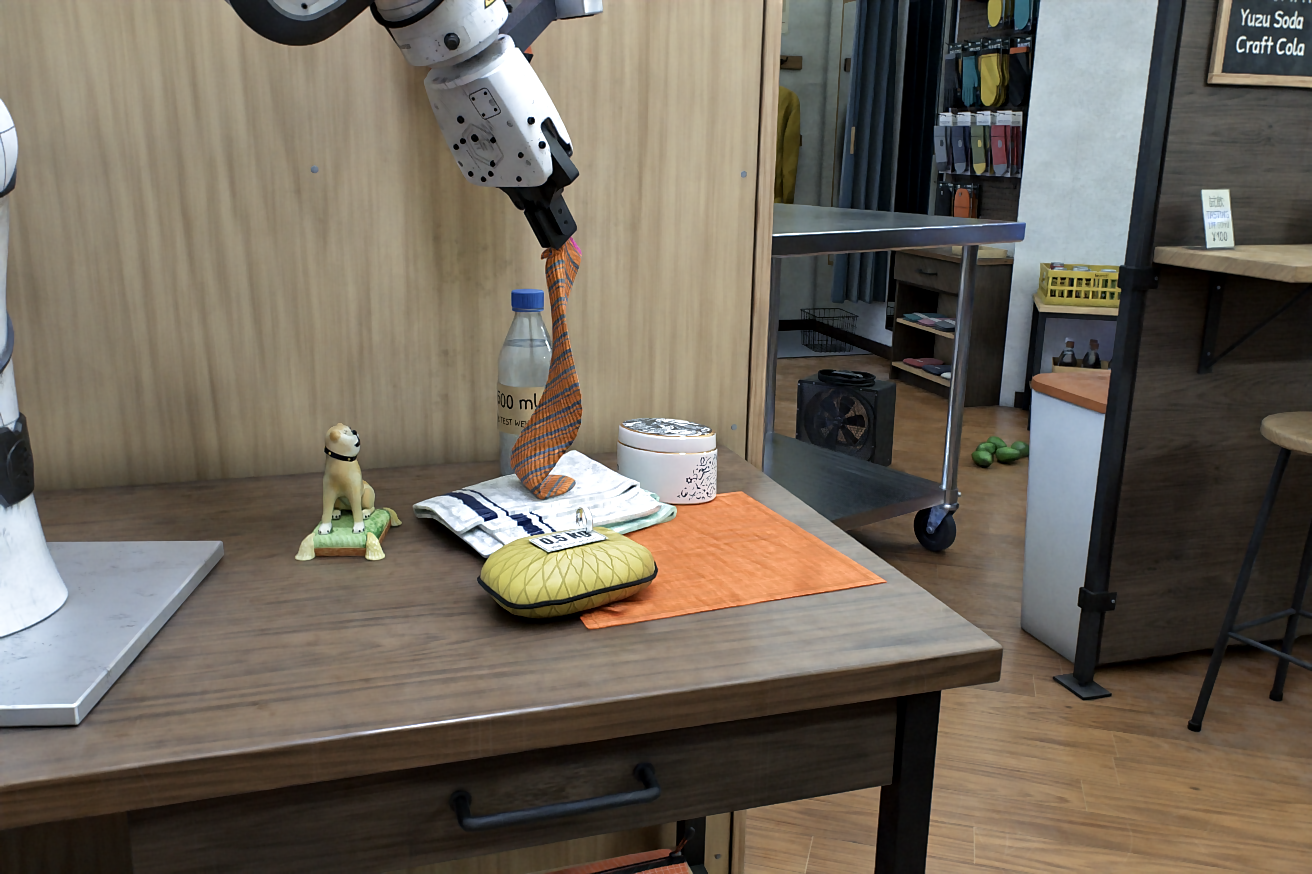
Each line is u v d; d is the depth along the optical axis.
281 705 0.714
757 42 1.241
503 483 1.079
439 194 1.178
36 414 1.112
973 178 4.997
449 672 0.761
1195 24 1.997
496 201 1.197
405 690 0.736
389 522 1.034
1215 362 2.168
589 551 0.859
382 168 1.154
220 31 1.078
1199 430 2.235
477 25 0.829
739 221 1.287
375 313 1.188
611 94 1.206
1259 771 2.036
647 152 1.234
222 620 0.836
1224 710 2.254
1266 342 2.230
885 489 3.012
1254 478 2.311
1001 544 3.166
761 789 0.826
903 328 5.322
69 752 0.656
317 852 0.730
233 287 1.139
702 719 0.755
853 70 5.505
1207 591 2.350
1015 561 3.038
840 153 6.199
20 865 1.220
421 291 1.197
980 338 4.762
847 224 2.648
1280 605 2.426
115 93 1.064
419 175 1.167
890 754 0.855
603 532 0.902
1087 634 2.287
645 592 0.900
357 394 1.204
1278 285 2.203
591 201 1.229
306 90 1.114
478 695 0.731
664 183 1.249
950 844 1.803
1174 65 2.015
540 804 0.772
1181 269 2.122
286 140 1.119
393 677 0.753
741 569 0.952
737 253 1.297
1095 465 2.303
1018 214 4.659
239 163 1.112
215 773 0.660
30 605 0.788
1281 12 2.037
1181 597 2.332
